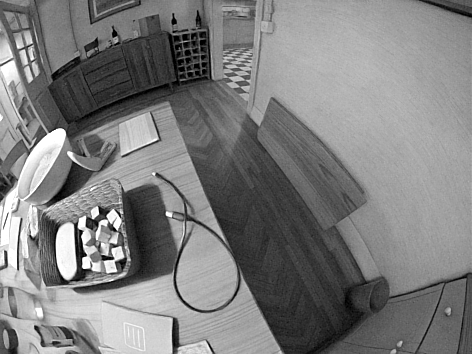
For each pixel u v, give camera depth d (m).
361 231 0.801
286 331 0.657
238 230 1.035
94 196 0.277
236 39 3.307
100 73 1.365
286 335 0.640
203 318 0.208
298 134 1.051
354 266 0.835
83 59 1.333
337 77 0.645
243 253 0.950
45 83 1.086
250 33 3.256
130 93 1.774
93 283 0.166
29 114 2.428
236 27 3.028
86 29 1.000
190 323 0.202
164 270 0.253
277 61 0.999
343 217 0.840
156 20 1.246
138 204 0.325
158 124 0.477
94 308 0.191
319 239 0.975
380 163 0.590
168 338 0.174
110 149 0.416
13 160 0.378
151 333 0.176
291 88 1.007
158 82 1.843
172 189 0.347
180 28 1.682
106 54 1.231
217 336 0.190
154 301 0.220
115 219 0.277
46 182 0.245
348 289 0.751
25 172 0.265
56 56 0.975
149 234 0.290
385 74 0.382
